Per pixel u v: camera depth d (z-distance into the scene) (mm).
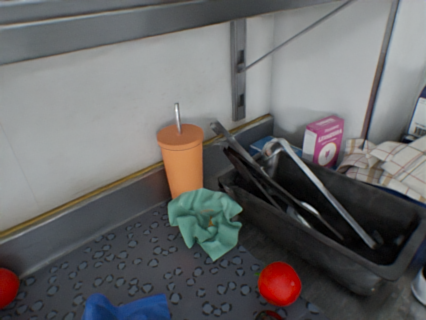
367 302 460
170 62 594
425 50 690
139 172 637
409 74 683
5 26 150
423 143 550
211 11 222
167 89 613
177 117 551
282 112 818
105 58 511
